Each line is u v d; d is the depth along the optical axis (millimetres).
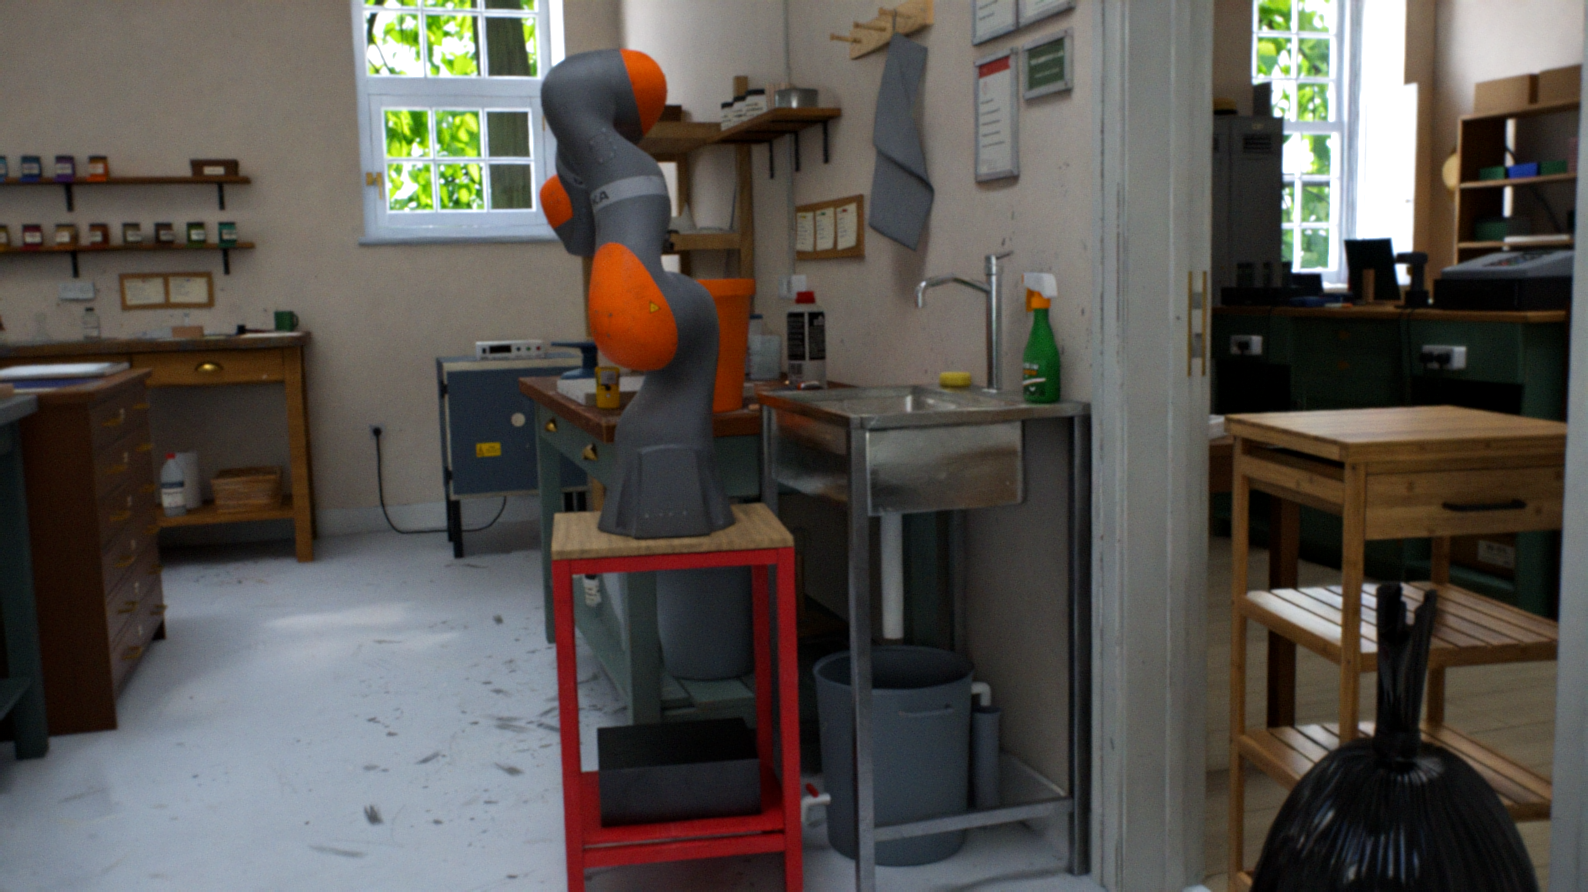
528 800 2920
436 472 6250
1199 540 2362
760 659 2671
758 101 3806
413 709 3571
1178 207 2268
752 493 2890
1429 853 1256
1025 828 2706
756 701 2692
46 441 3348
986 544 2851
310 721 3494
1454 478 1797
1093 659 2413
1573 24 6723
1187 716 2393
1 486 3181
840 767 2562
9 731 3392
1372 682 3587
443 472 5821
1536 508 1817
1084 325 2413
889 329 3299
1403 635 1433
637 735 2547
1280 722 2953
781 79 3990
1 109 5589
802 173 3858
